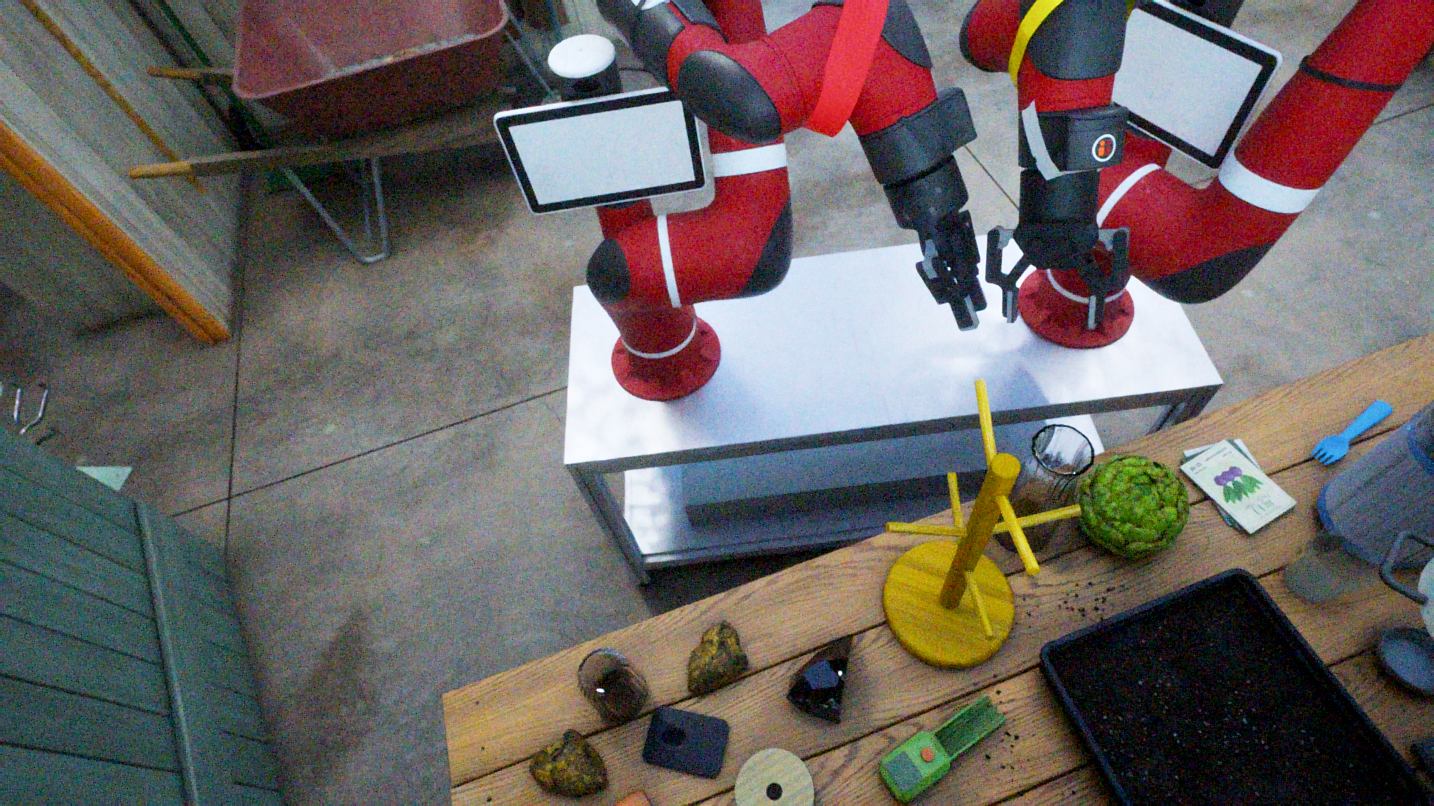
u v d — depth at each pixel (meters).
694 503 1.637
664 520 1.733
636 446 1.301
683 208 2.546
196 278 2.306
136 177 2.030
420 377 2.230
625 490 1.798
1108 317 1.326
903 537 0.990
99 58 2.218
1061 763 0.827
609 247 1.057
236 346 2.366
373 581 1.873
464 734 0.897
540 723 0.897
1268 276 2.170
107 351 2.400
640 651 0.936
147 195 2.205
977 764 0.833
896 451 1.666
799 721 0.875
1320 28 2.795
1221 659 0.834
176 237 2.276
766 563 1.812
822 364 1.365
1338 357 1.998
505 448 2.062
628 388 1.360
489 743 0.889
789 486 1.641
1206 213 0.947
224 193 2.673
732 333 1.424
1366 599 0.898
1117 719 0.811
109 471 2.126
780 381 1.352
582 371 1.404
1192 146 1.002
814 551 1.819
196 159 2.079
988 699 0.859
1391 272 2.140
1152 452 1.028
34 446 1.490
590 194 1.044
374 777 1.615
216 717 1.504
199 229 2.422
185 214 2.371
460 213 2.633
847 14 0.634
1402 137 2.438
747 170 1.009
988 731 0.829
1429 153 2.387
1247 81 0.902
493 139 2.428
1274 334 2.056
